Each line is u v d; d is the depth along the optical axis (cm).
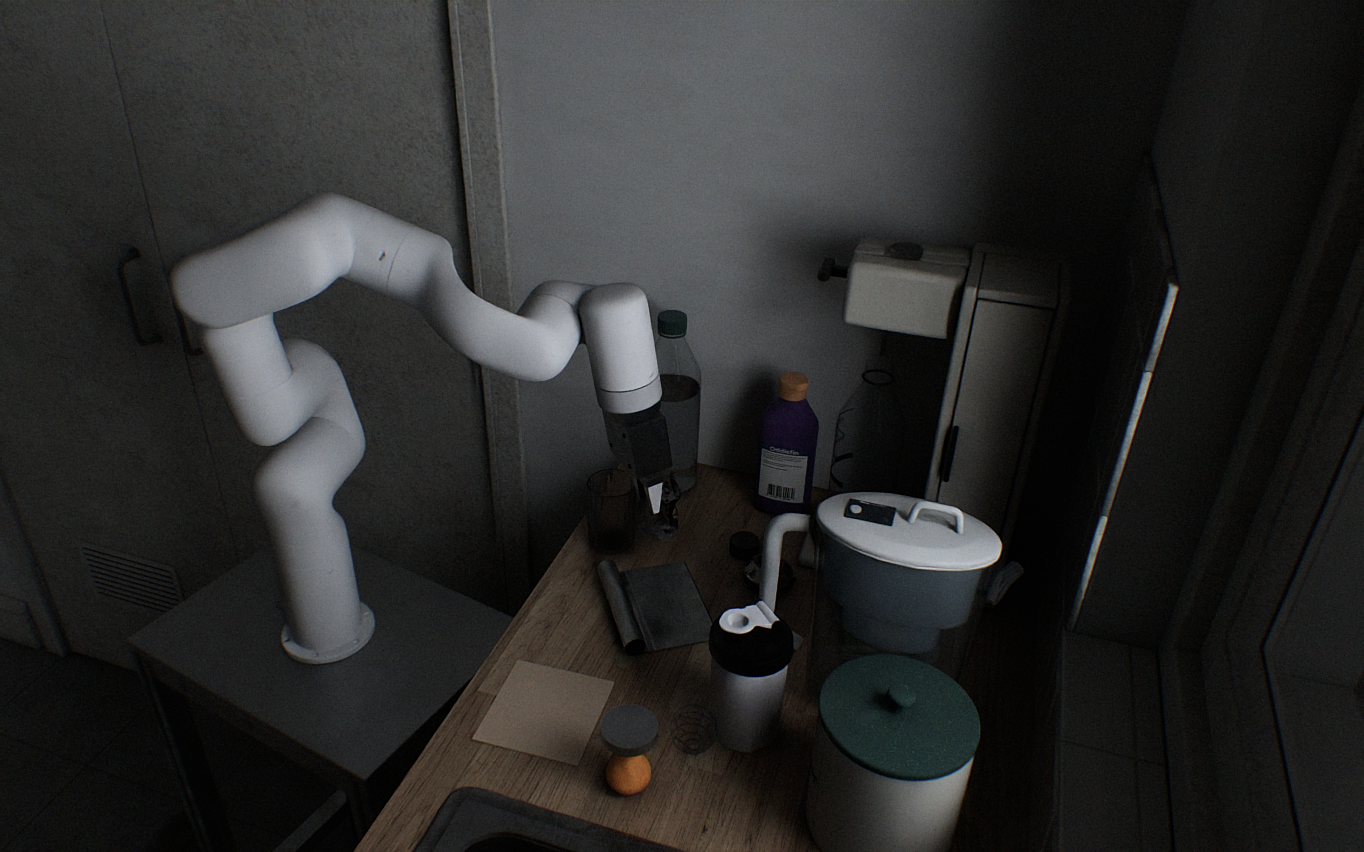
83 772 214.3
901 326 115.6
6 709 228.0
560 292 112.0
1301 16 70.6
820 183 128.5
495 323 105.3
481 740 109.6
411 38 136.8
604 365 111.1
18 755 217.3
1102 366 113.6
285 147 151.9
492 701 114.5
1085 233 121.5
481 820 101.1
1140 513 93.1
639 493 125.7
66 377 193.9
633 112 131.8
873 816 91.9
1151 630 98.8
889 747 90.4
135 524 209.7
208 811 162.1
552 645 122.1
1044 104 116.0
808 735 111.4
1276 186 76.4
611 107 132.4
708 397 149.7
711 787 105.3
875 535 101.1
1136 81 111.9
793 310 138.3
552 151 138.2
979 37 114.7
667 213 137.2
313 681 138.0
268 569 157.4
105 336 184.7
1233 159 76.5
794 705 114.9
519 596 181.7
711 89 127.1
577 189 139.8
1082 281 124.3
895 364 137.5
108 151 163.2
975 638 124.9
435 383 165.4
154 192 164.3
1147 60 110.5
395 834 99.8
